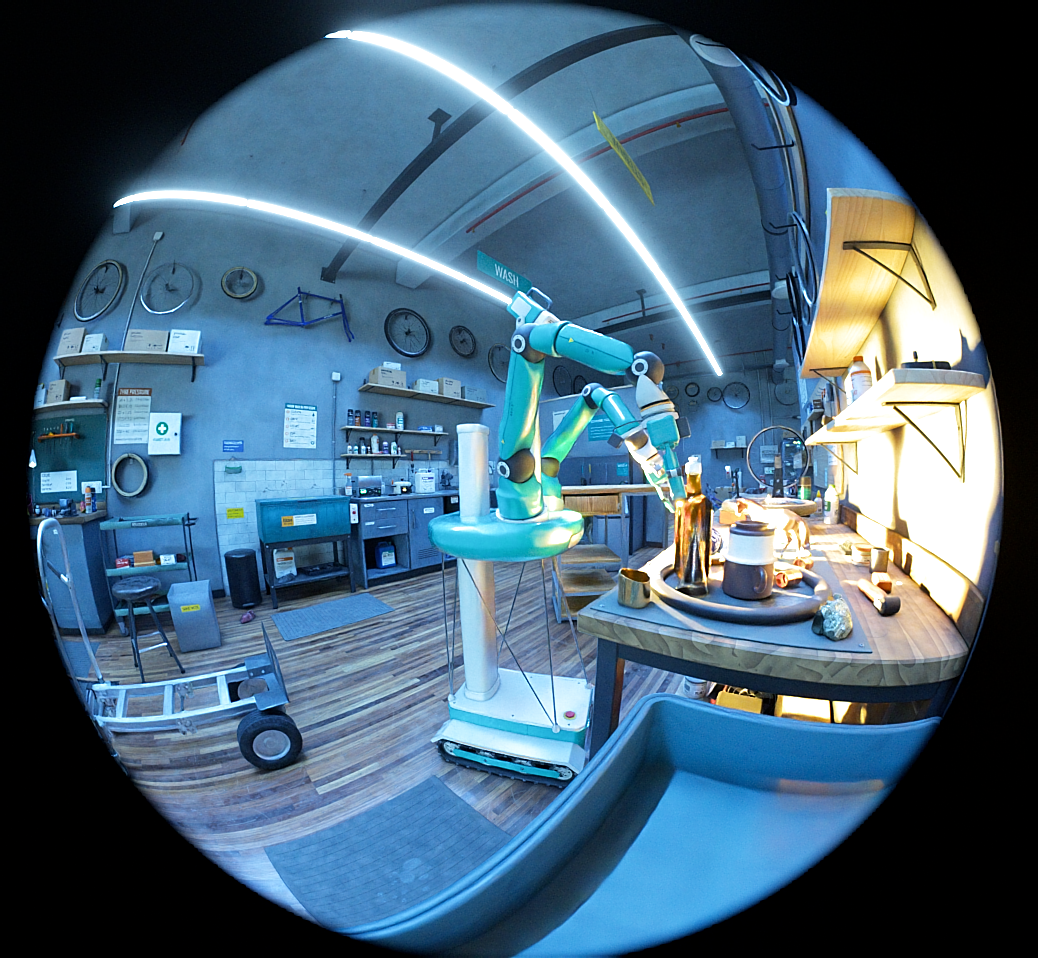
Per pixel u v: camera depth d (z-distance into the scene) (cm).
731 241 301.1
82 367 119.1
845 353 77.3
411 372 396.3
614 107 151.8
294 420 292.3
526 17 63.7
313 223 265.1
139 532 178.4
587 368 735.4
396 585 308.4
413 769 93.5
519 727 99.1
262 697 88.3
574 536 95.3
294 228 264.0
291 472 291.5
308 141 156.0
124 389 162.0
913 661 18.2
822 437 83.0
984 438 14.1
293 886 30.2
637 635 44.7
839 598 32.2
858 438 79.1
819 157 39.4
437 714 127.5
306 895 28.6
